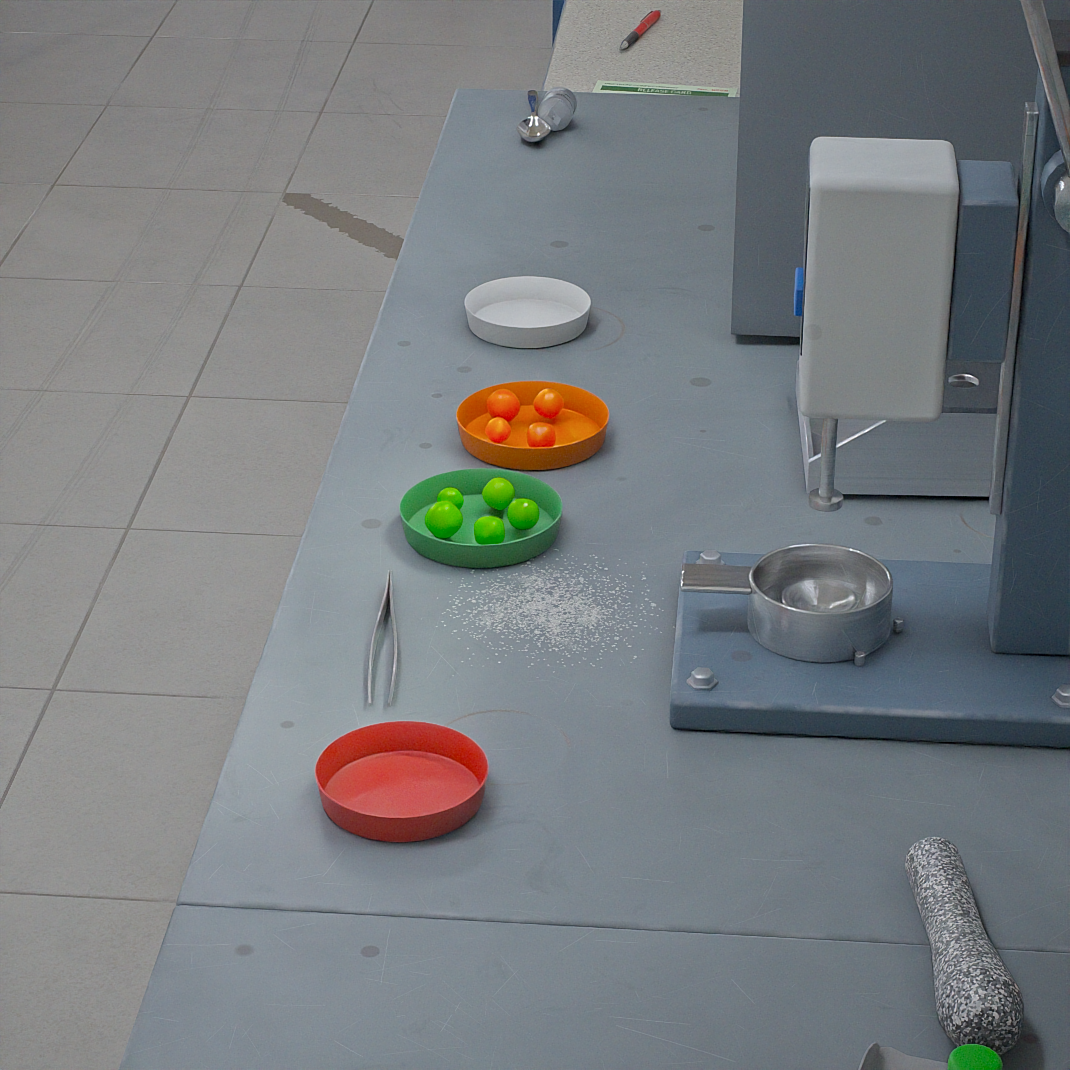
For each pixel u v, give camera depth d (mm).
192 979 1271
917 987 1266
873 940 1300
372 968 1278
